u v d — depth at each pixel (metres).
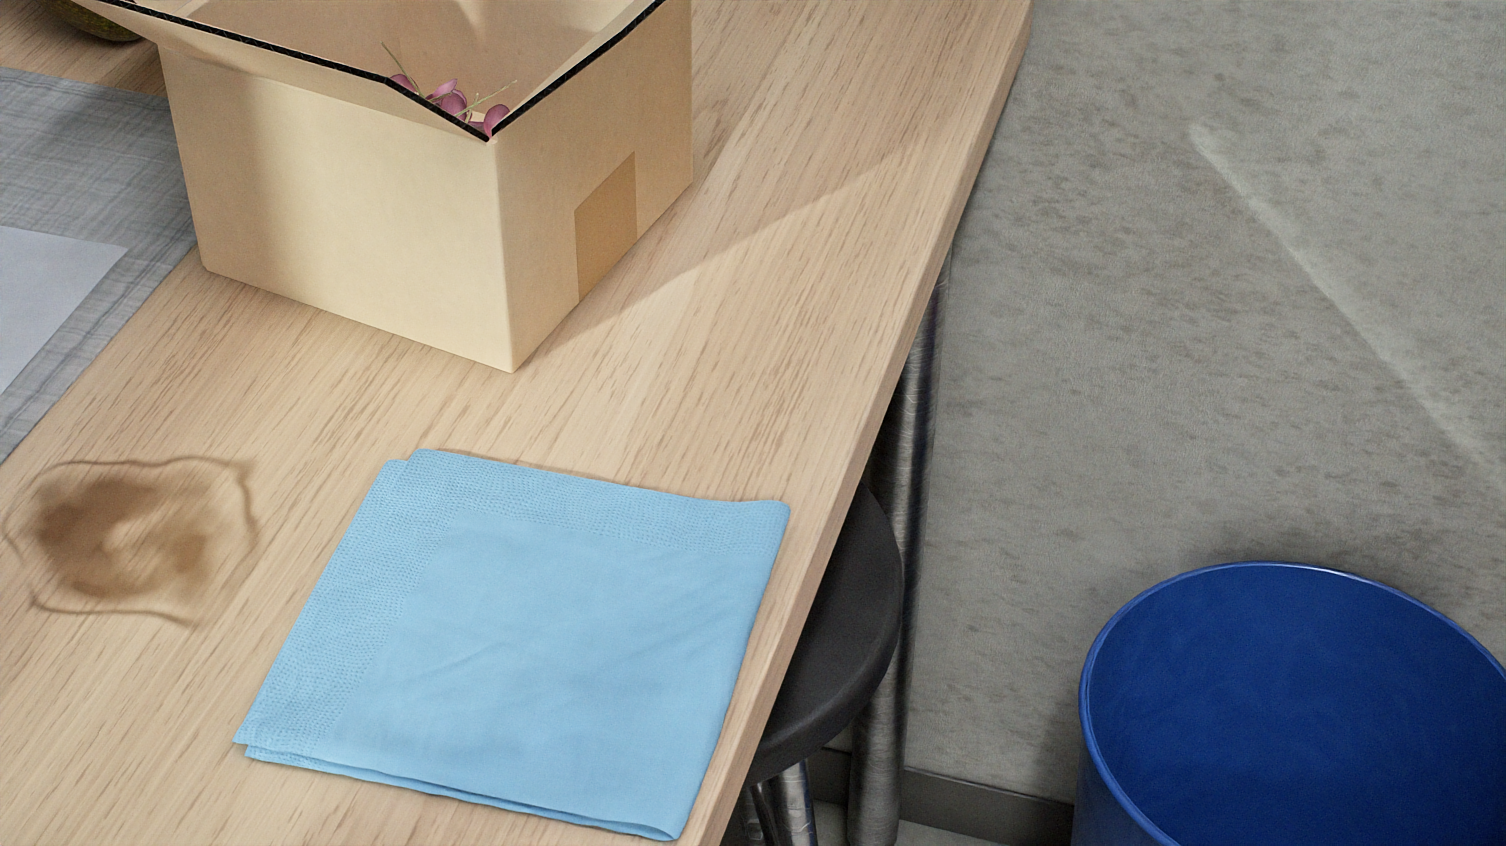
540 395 0.800
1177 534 1.293
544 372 0.811
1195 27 1.069
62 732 0.666
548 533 0.734
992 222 1.183
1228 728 1.335
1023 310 1.217
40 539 0.734
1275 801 1.368
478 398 0.798
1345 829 1.347
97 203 0.894
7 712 0.672
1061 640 1.382
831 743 1.518
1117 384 1.232
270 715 0.666
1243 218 1.134
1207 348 1.196
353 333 0.829
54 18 1.020
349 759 0.651
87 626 0.702
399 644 0.692
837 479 0.765
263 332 0.828
